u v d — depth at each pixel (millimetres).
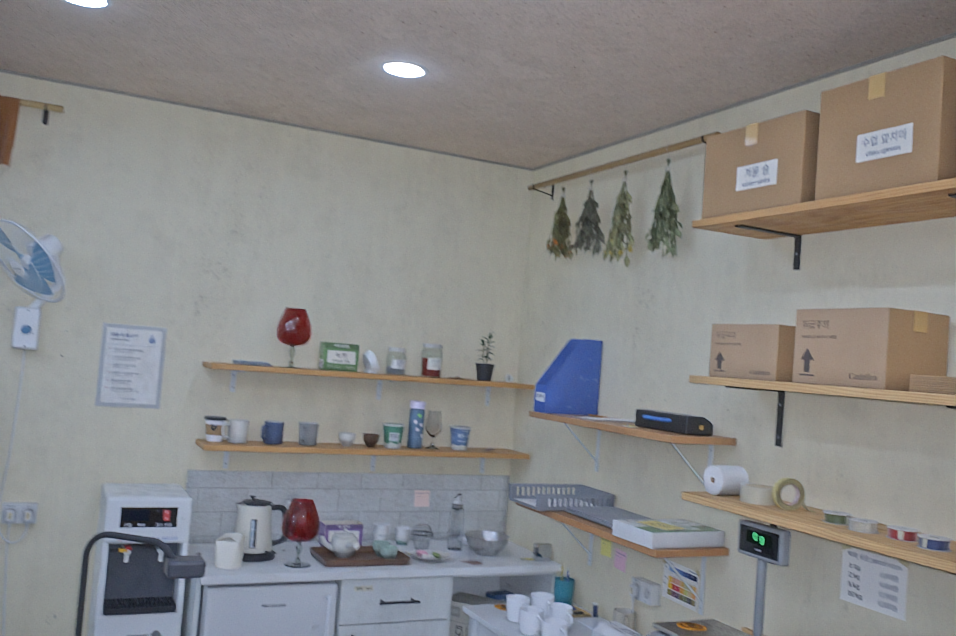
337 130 3904
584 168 3942
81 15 2721
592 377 3646
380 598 3464
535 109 3343
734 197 2621
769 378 2488
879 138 2184
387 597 3476
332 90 3304
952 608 2201
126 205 3562
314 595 3352
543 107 3309
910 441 2350
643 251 3491
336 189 3938
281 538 3545
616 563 3460
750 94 2970
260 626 3263
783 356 2482
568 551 3774
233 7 2558
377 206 4021
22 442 3392
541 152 4013
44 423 3426
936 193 2039
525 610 3279
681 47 2594
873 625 2399
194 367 3669
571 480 3804
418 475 4081
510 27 2544
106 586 3289
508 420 4298
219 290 3715
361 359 3980
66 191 3467
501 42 2669
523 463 4189
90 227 3503
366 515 3971
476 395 4225
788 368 2490
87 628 3484
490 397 4257
